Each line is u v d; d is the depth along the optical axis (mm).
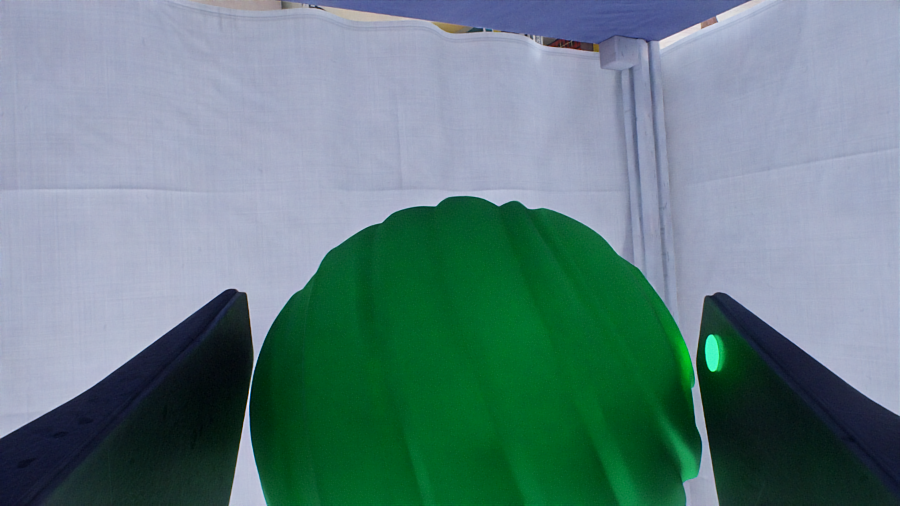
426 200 586
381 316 74
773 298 593
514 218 85
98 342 462
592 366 71
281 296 531
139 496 65
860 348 523
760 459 74
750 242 615
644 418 74
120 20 477
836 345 539
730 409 81
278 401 79
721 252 645
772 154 587
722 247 643
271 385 81
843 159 529
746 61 610
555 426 68
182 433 73
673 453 78
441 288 75
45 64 458
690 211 679
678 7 592
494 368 69
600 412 70
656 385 75
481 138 624
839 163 532
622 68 683
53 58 460
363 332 74
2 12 456
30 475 53
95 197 466
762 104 595
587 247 83
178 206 502
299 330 82
